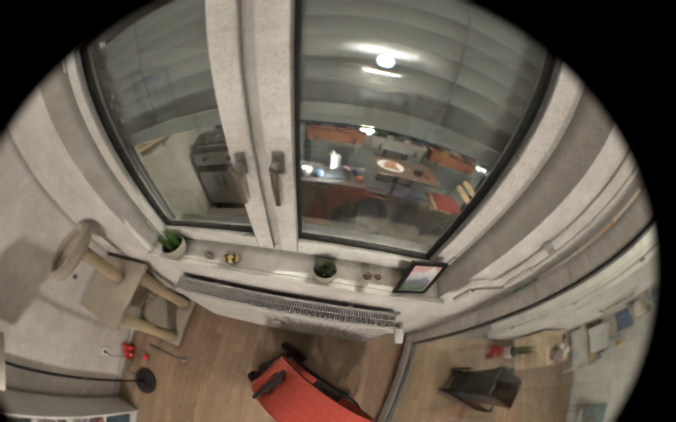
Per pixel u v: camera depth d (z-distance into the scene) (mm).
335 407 603
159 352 1290
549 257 259
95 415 466
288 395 655
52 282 503
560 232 220
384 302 862
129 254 936
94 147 281
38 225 329
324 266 693
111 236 729
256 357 1355
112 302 787
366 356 1378
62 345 525
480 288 490
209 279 1017
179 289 921
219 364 1301
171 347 1330
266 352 1381
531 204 262
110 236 731
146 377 1127
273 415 595
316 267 706
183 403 1078
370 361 1356
